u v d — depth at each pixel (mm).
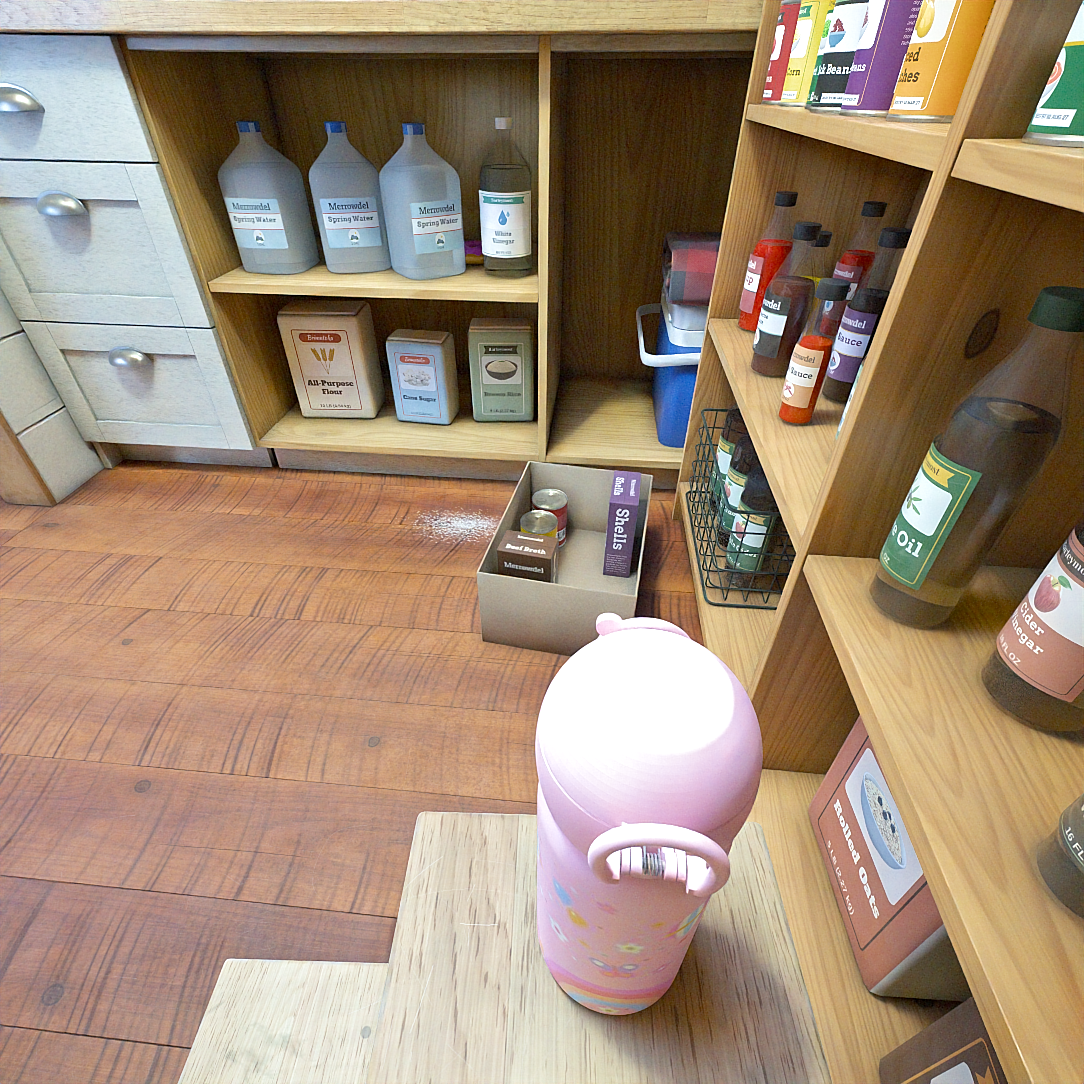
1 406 1294
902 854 519
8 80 1038
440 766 888
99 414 1455
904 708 413
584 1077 238
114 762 894
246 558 1276
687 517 1210
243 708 970
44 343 1343
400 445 1451
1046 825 349
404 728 940
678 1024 251
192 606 1159
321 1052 436
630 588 1193
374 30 923
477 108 1410
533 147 1447
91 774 879
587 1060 242
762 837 313
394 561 1268
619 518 1130
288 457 1552
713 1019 253
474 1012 254
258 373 1450
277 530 1355
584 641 1024
